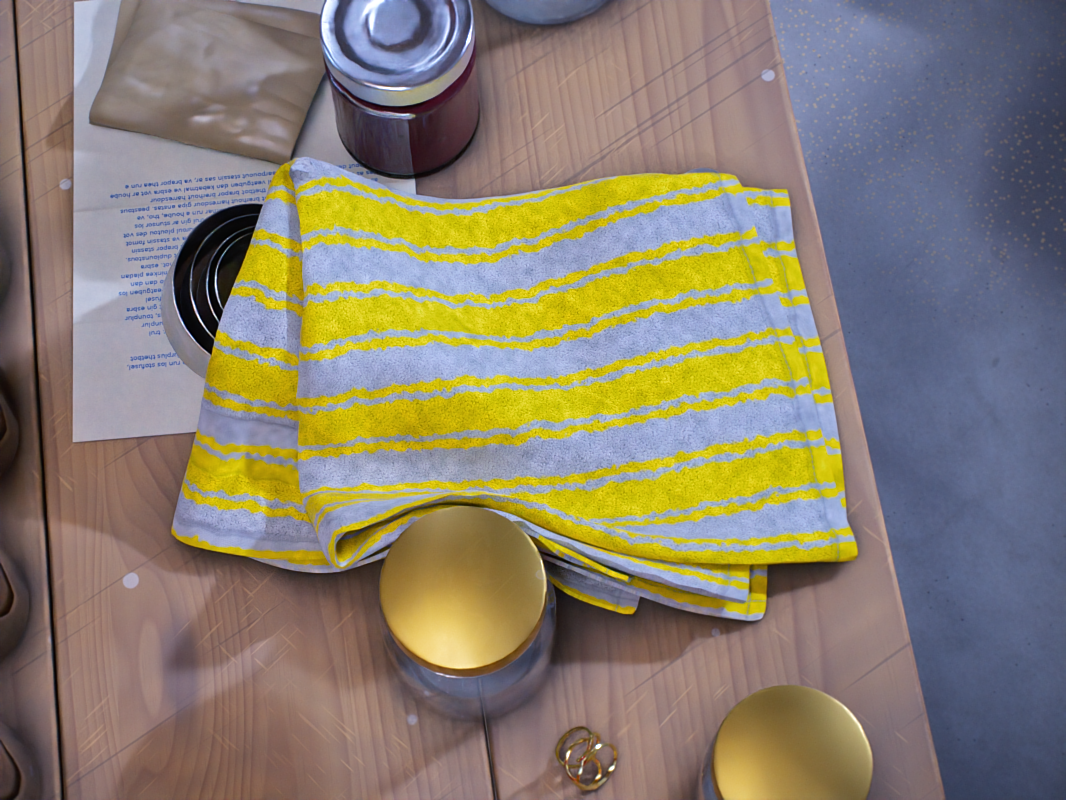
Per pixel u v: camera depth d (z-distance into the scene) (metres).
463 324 0.989
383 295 0.971
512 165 1.054
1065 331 1.836
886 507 1.794
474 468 0.974
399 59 0.975
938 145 1.914
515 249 1.018
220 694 0.969
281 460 0.989
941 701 1.729
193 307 0.965
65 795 0.959
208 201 1.063
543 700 0.953
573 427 0.970
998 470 1.796
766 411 0.977
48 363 1.040
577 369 0.990
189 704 0.969
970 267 1.867
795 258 1.017
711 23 1.073
